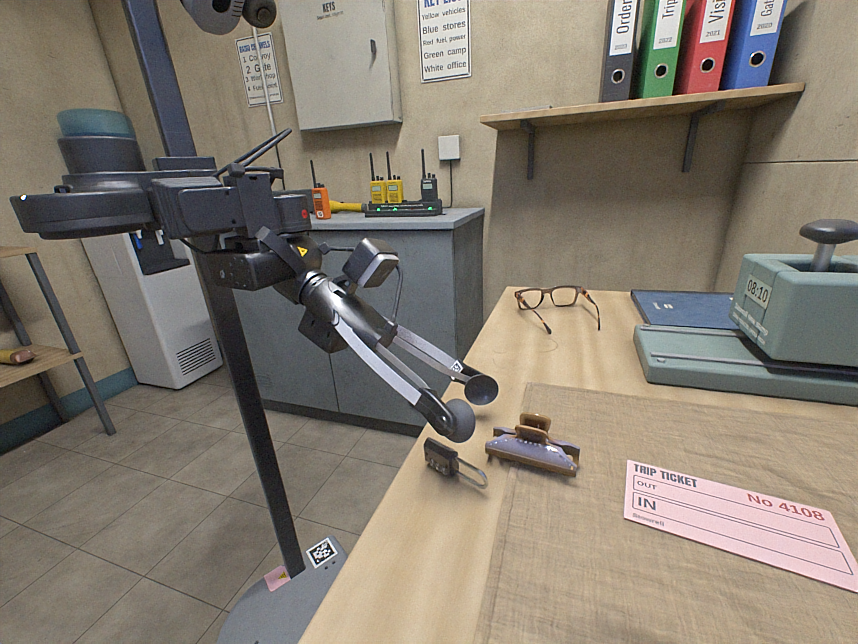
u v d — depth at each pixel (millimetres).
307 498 1319
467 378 440
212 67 1731
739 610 248
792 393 456
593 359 581
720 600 254
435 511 334
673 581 267
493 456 395
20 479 1482
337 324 395
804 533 293
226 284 391
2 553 1177
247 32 1618
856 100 743
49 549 1182
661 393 486
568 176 1419
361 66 1424
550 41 1287
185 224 339
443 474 375
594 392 495
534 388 510
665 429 419
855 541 287
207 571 1088
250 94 1714
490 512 330
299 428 1695
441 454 362
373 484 1364
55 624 975
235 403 1917
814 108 875
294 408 1782
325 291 409
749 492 331
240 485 1392
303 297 423
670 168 1307
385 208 1407
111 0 1774
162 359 1984
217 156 1899
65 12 1739
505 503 336
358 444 1573
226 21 481
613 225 1430
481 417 459
